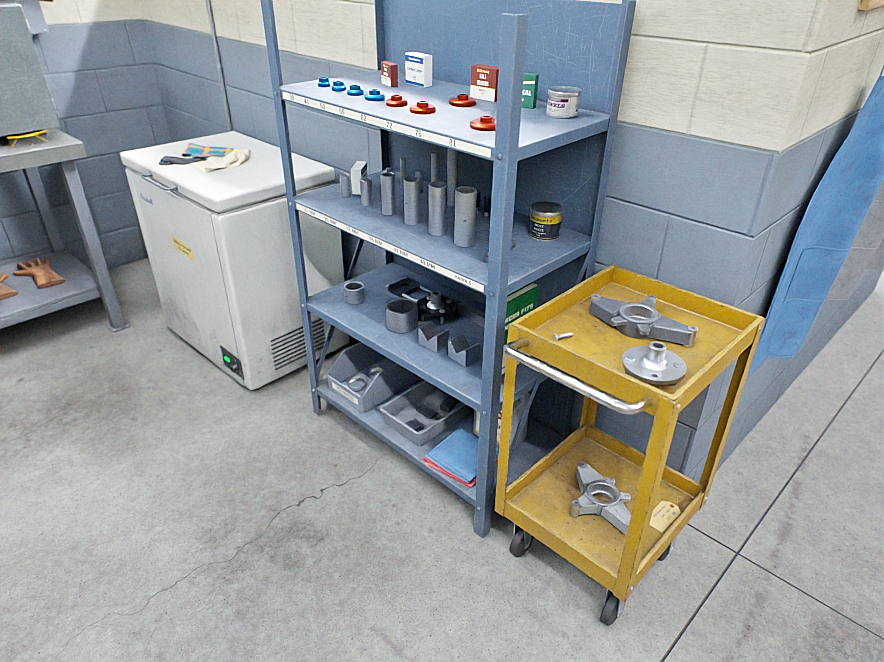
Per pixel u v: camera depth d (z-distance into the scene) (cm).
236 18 270.9
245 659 170.0
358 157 249.3
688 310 168.2
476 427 221.7
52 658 170.5
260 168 246.7
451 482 205.2
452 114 164.8
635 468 200.5
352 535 204.3
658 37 153.1
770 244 168.2
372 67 224.8
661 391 130.3
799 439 246.6
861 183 179.1
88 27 311.8
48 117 259.7
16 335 301.9
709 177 157.1
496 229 148.6
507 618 180.6
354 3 219.2
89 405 258.6
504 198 143.4
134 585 188.7
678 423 191.3
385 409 228.0
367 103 173.8
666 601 186.1
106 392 265.9
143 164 249.1
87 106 323.7
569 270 194.9
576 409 218.6
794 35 134.3
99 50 318.5
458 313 220.9
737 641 176.3
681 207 164.9
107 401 260.9
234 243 229.9
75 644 173.6
